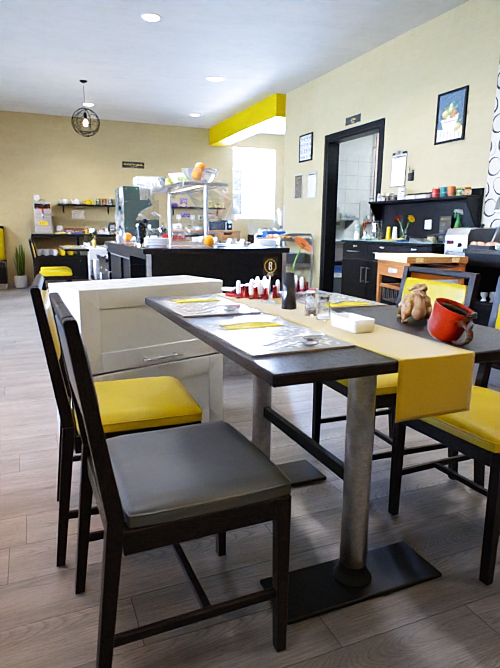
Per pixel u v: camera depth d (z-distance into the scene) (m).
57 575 1.559
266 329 1.410
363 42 5.215
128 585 1.517
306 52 5.520
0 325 5.450
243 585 1.521
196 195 9.937
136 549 1.077
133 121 9.199
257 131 8.381
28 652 1.279
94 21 4.749
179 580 1.540
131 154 9.341
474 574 1.581
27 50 5.555
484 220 4.258
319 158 6.536
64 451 1.530
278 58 5.721
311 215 6.817
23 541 1.725
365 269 5.002
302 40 5.171
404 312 1.558
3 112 8.460
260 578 1.552
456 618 1.402
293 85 6.791
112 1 4.326
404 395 1.127
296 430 1.796
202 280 2.633
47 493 2.035
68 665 1.242
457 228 3.915
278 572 1.233
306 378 1.025
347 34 5.004
